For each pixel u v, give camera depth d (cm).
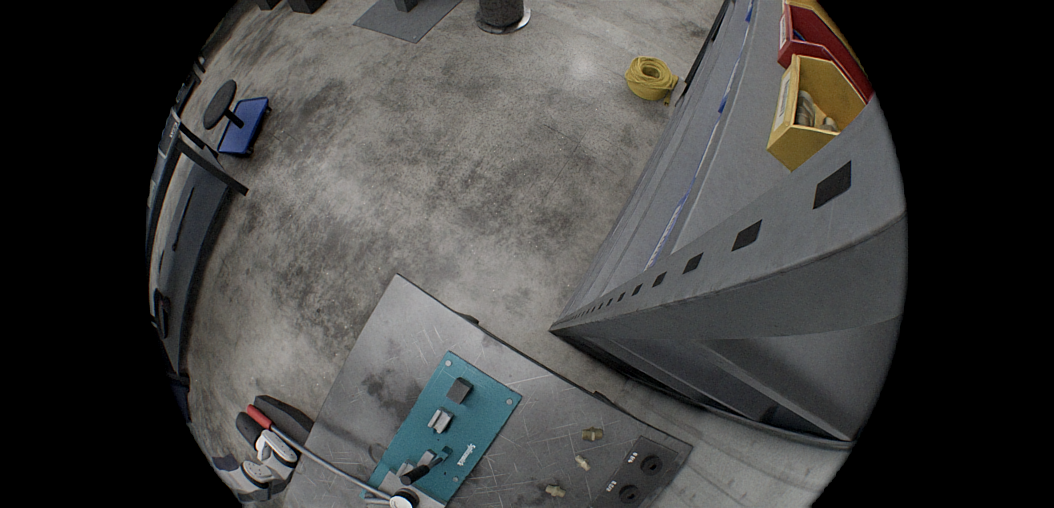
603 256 108.6
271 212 172.0
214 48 220.9
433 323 73.0
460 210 169.5
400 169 174.2
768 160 24.6
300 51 196.2
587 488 65.6
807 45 21.2
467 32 191.1
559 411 69.3
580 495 65.3
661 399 106.6
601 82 182.2
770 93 25.9
